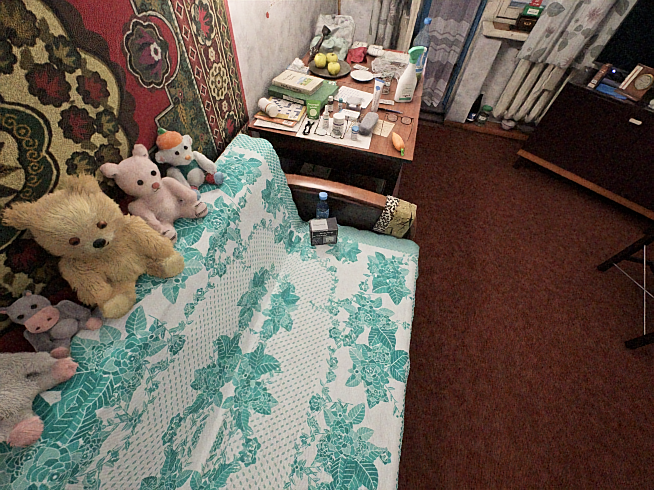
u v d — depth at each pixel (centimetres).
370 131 130.7
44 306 59.1
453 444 126.3
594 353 154.4
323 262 129.4
